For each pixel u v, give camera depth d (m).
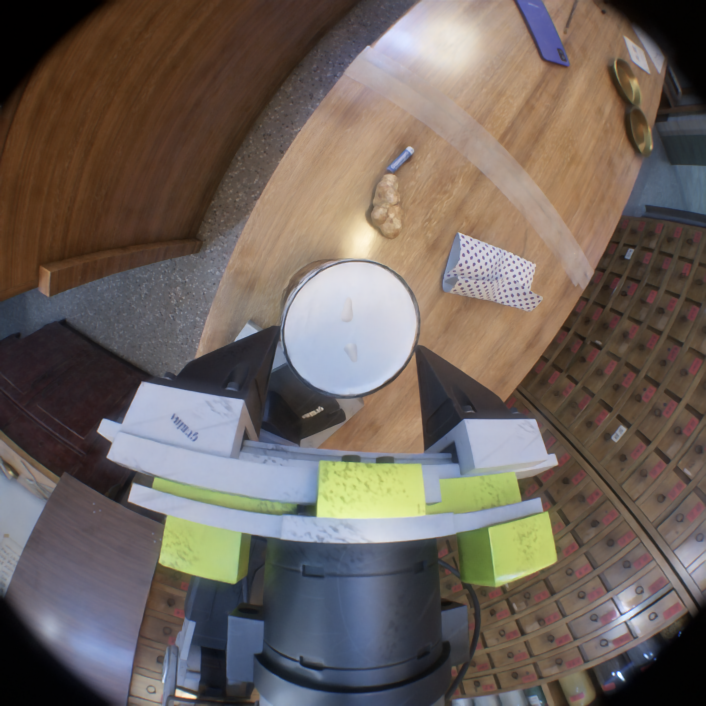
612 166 0.251
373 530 0.051
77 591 0.248
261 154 0.857
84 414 0.730
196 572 0.055
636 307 0.688
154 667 0.232
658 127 0.673
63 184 0.220
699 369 0.378
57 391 0.680
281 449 0.085
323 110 0.215
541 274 0.340
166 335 1.156
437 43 0.171
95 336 1.073
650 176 0.927
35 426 0.512
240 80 0.490
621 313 0.762
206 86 0.397
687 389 0.414
